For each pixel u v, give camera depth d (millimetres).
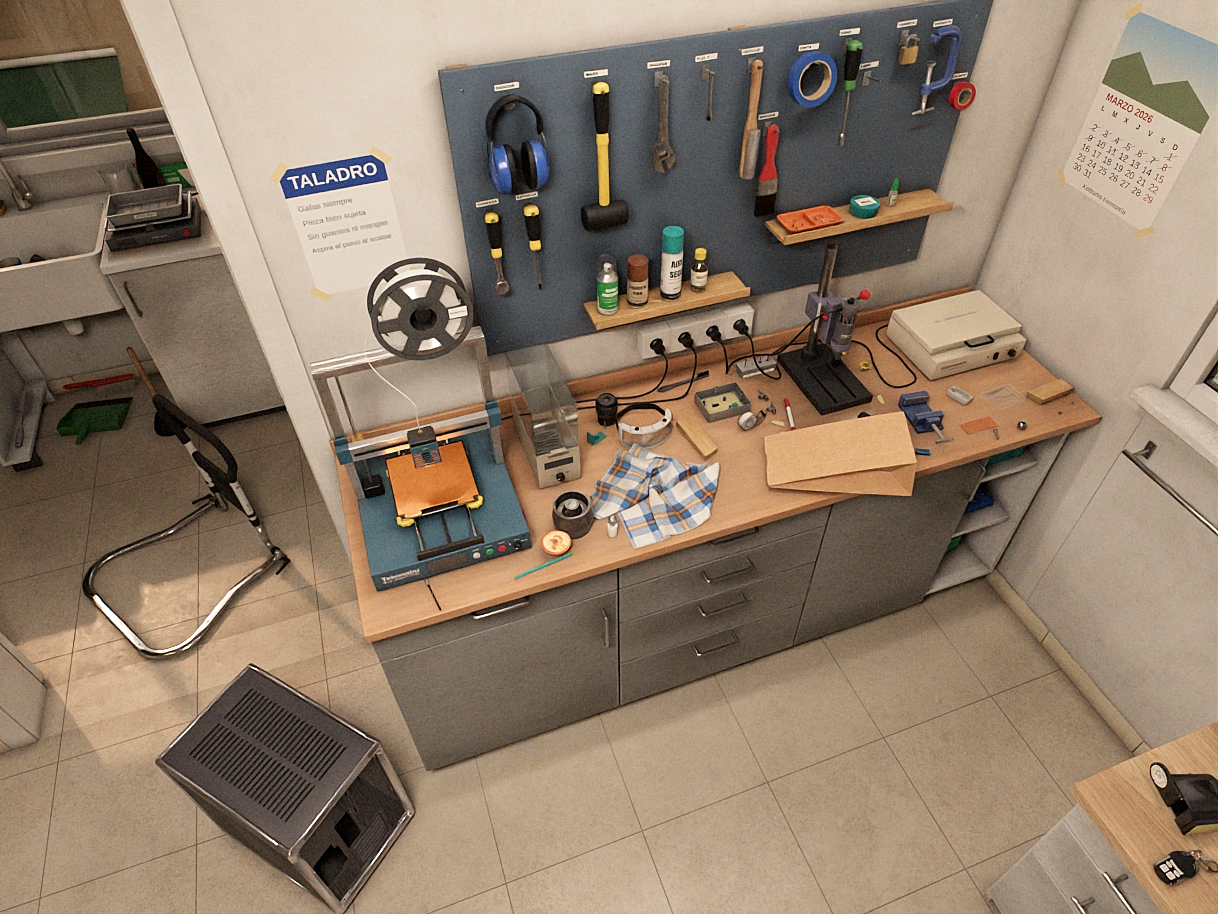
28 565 2950
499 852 2234
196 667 2648
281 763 1933
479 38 1550
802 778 2372
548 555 1866
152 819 2305
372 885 2177
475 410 2166
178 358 3123
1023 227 2316
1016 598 2738
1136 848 1534
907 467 1911
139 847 2252
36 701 2515
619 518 1943
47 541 3029
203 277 2941
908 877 2180
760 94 1806
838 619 2577
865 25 1780
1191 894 1477
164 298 2944
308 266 1743
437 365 2041
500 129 1655
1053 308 2287
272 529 3060
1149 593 2219
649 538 1896
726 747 2441
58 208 3048
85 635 2738
